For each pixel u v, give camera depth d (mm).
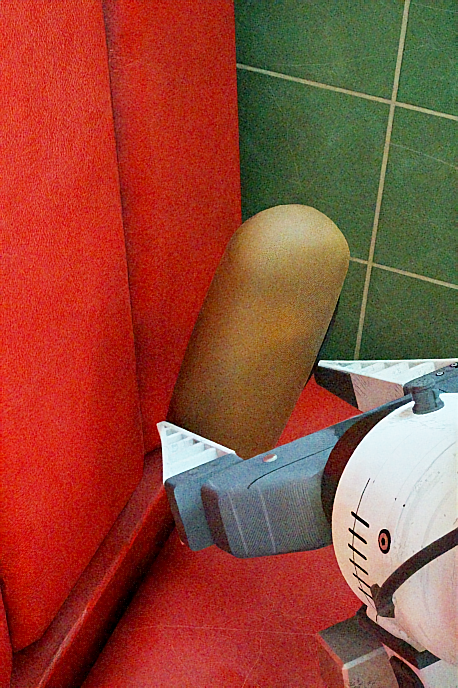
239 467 584
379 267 861
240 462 597
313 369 717
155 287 737
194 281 784
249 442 702
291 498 565
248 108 830
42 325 619
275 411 694
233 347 655
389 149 811
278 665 725
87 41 606
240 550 577
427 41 764
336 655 567
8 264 579
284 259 631
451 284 849
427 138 798
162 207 720
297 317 655
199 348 668
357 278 872
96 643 761
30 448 632
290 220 637
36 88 572
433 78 776
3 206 566
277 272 633
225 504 572
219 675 719
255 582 766
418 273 853
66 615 730
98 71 621
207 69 740
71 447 674
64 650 715
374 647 567
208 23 729
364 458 514
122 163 685
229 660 726
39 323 616
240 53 811
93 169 636
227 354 658
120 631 745
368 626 526
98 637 761
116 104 666
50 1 568
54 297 625
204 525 596
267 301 641
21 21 550
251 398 678
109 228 665
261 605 754
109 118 641
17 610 670
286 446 592
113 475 730
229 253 643
